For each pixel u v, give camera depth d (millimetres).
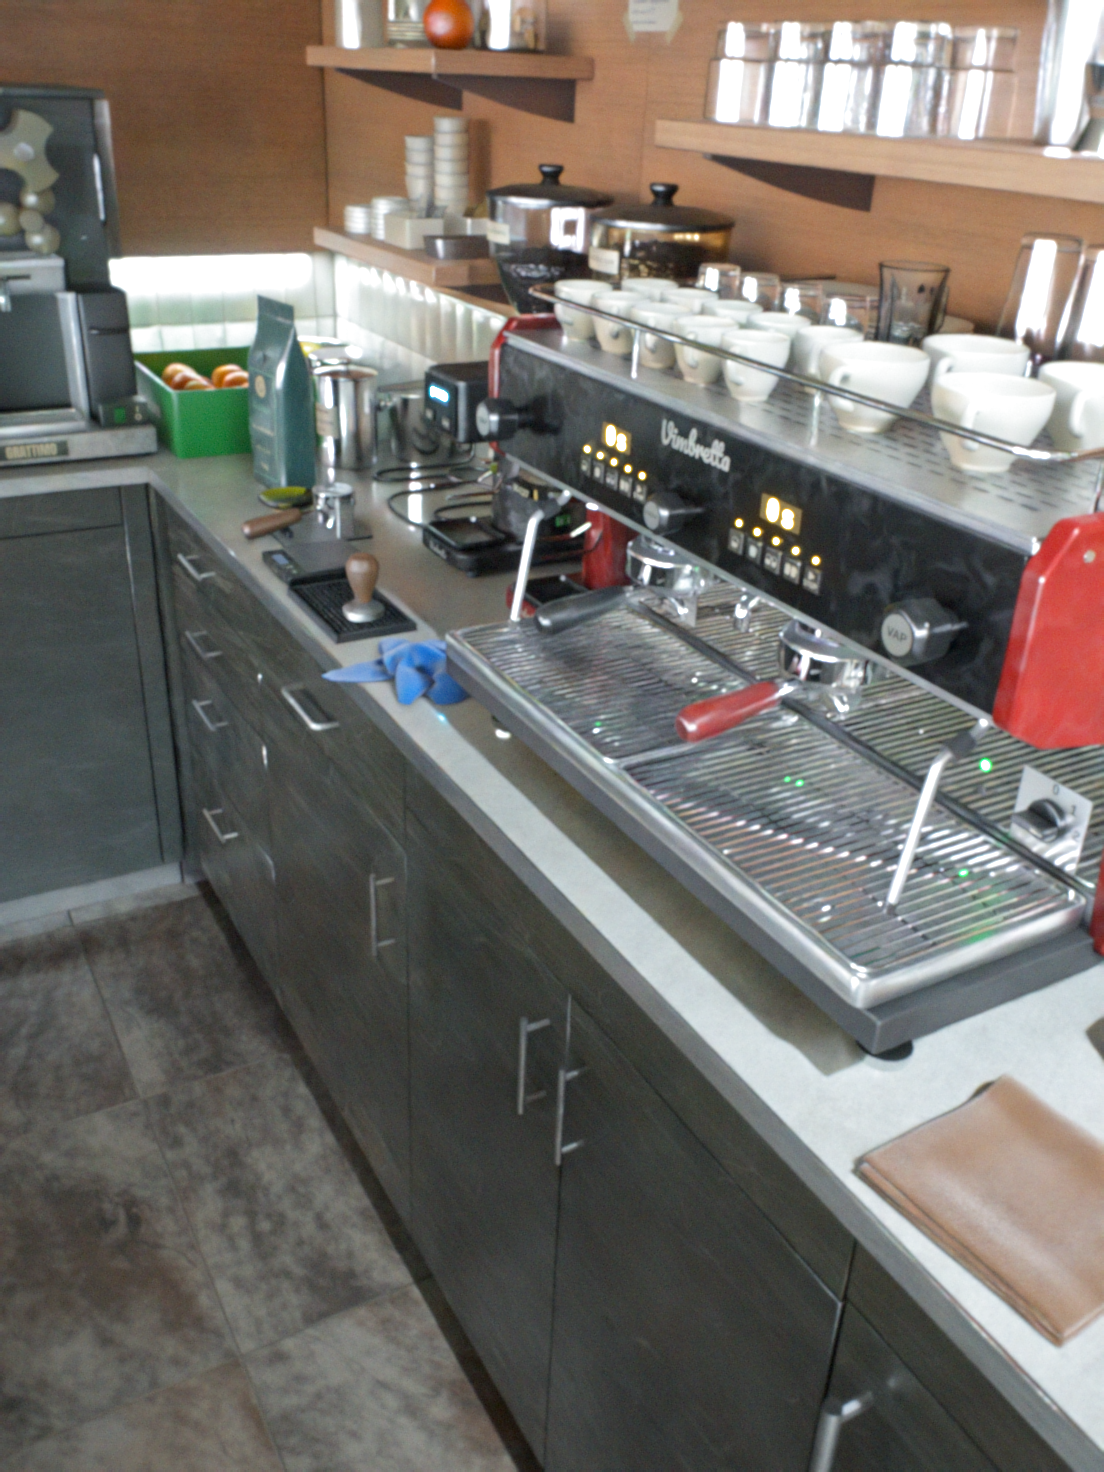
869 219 1548
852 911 1026
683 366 1191
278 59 2841
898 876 995
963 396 929
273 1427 1811
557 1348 1542
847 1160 956
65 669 2573
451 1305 1878
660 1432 1334
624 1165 1286
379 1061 1957
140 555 2553
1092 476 965
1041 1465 834
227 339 3051
